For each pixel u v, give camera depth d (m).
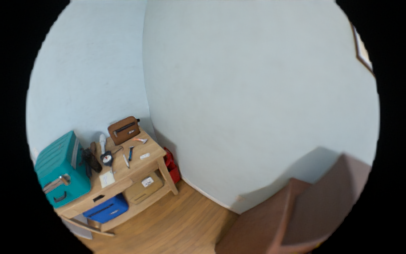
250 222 0.316
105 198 0.257
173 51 0.431
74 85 0.276
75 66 0.234
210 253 0.266
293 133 0.243
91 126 0.461
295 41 0.144
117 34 0.394
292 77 0.197
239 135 0.384
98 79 0.432
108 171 0.343
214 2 0.210
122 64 0.546
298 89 0.197
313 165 0.198
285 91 0.226
